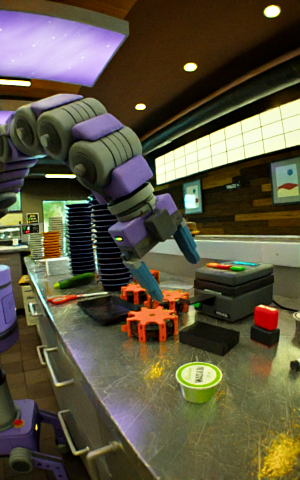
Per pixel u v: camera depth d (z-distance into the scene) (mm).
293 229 2809
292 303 595
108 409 268
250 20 1544
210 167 3906
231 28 1686
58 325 560
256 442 191
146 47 2016
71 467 856
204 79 2625
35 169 5445
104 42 1598
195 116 3219
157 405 274
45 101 293
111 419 252
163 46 2006
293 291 653
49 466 660
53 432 1089
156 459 187
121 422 244
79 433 624
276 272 704
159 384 320
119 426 237
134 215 317
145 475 183
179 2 1412
